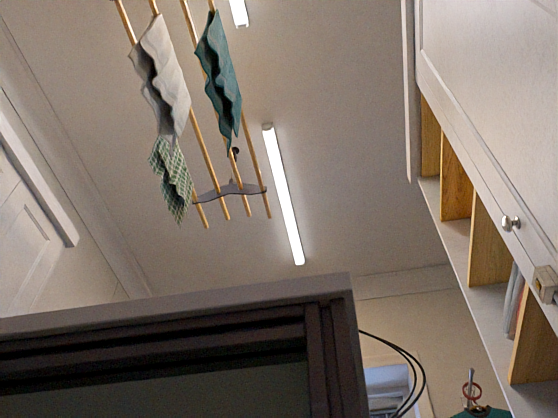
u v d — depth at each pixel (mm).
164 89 1960
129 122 2854
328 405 427
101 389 632
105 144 2949
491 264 1620
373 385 3371
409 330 3409
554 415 1312
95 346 542
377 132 2914
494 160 1178
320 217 3341
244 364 518
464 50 1283
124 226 3376
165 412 672
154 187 3162
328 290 516
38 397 643
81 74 2661
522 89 961
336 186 3171
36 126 2781
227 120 1984
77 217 3112
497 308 1607
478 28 1152
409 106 2014
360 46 2577
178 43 2557
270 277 3725
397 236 3462
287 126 2882
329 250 3545
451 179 1837
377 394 3362
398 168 3084
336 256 3586
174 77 2124
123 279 3576
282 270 3676
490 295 1652
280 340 491
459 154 1461
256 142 2951
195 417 681
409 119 2053
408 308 3556
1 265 1918
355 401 424
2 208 1963
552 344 1270
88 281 3122
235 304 526
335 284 520
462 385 3026
